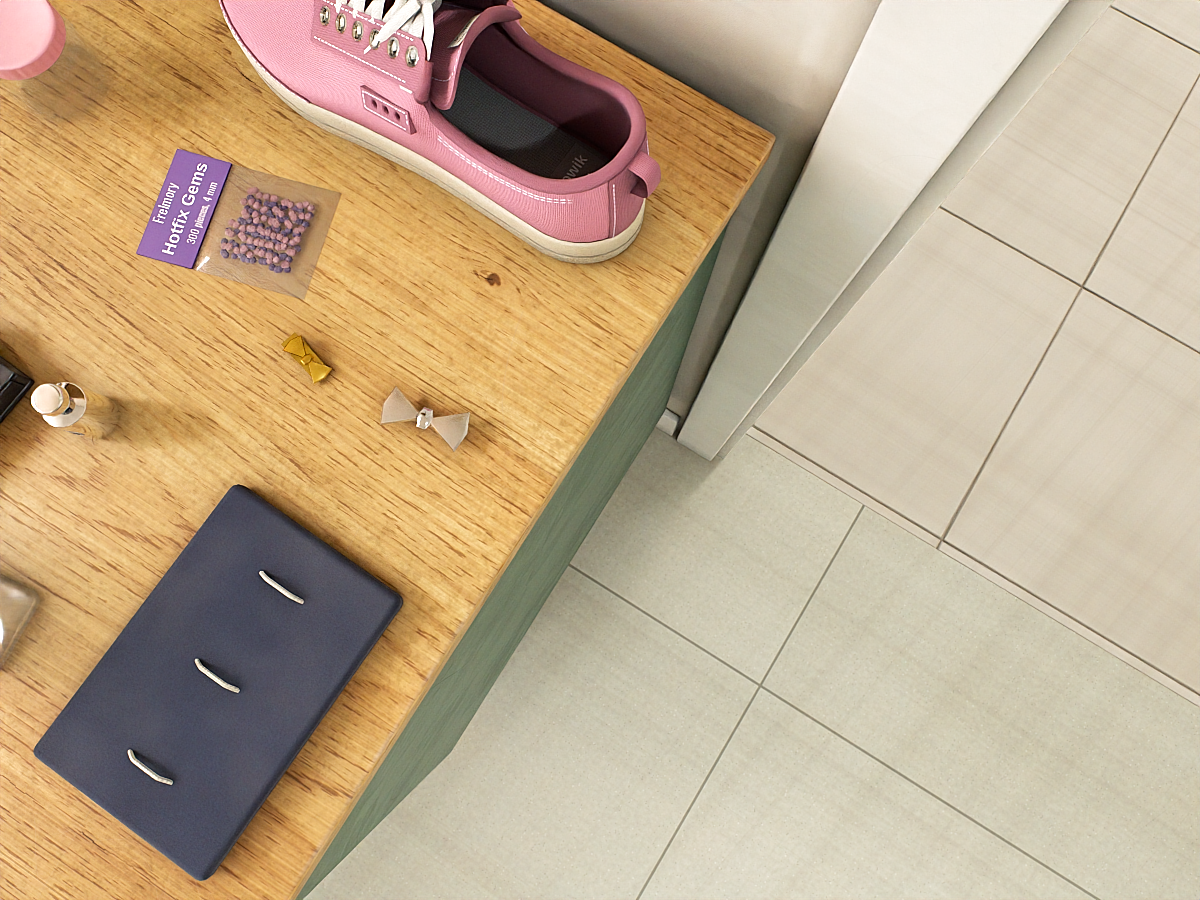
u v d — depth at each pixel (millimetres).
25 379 428
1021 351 1322
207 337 442
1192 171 1374
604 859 1196
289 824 401
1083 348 1323
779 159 519
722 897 1187
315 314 444
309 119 456
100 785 393
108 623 417
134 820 390
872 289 1339
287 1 418
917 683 1236
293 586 408
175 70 468
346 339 442
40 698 411
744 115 500
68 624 417
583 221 397
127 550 423
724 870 1193
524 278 447
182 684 400
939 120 394
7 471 430
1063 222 1358
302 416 435
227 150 460
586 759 1218
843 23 395
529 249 450
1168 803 1208
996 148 1380
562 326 443
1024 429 1301
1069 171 1373
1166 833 1202
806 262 582
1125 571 1264
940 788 1212
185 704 399
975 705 1231
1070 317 1331
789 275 613
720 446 1171
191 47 470
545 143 440
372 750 407
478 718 1228
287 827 401
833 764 1217
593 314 444
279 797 403
